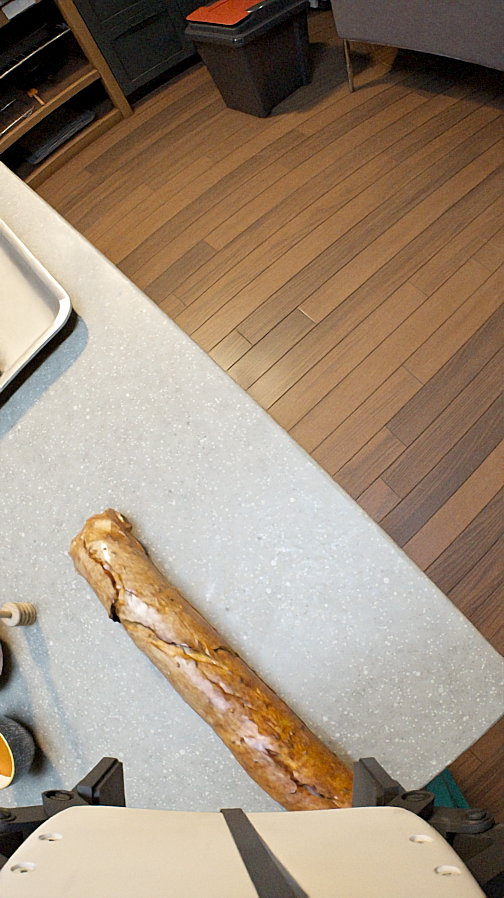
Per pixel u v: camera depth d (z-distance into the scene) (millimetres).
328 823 103
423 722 325
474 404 1298
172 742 358
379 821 102
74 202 1786
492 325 1336
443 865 74
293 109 1691
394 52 1702
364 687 341
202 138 1736
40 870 70
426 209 1466
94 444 430
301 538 377
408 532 1260
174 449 413
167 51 1694
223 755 348
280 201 1578
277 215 1565
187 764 351
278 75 1576
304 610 364
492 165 1462
